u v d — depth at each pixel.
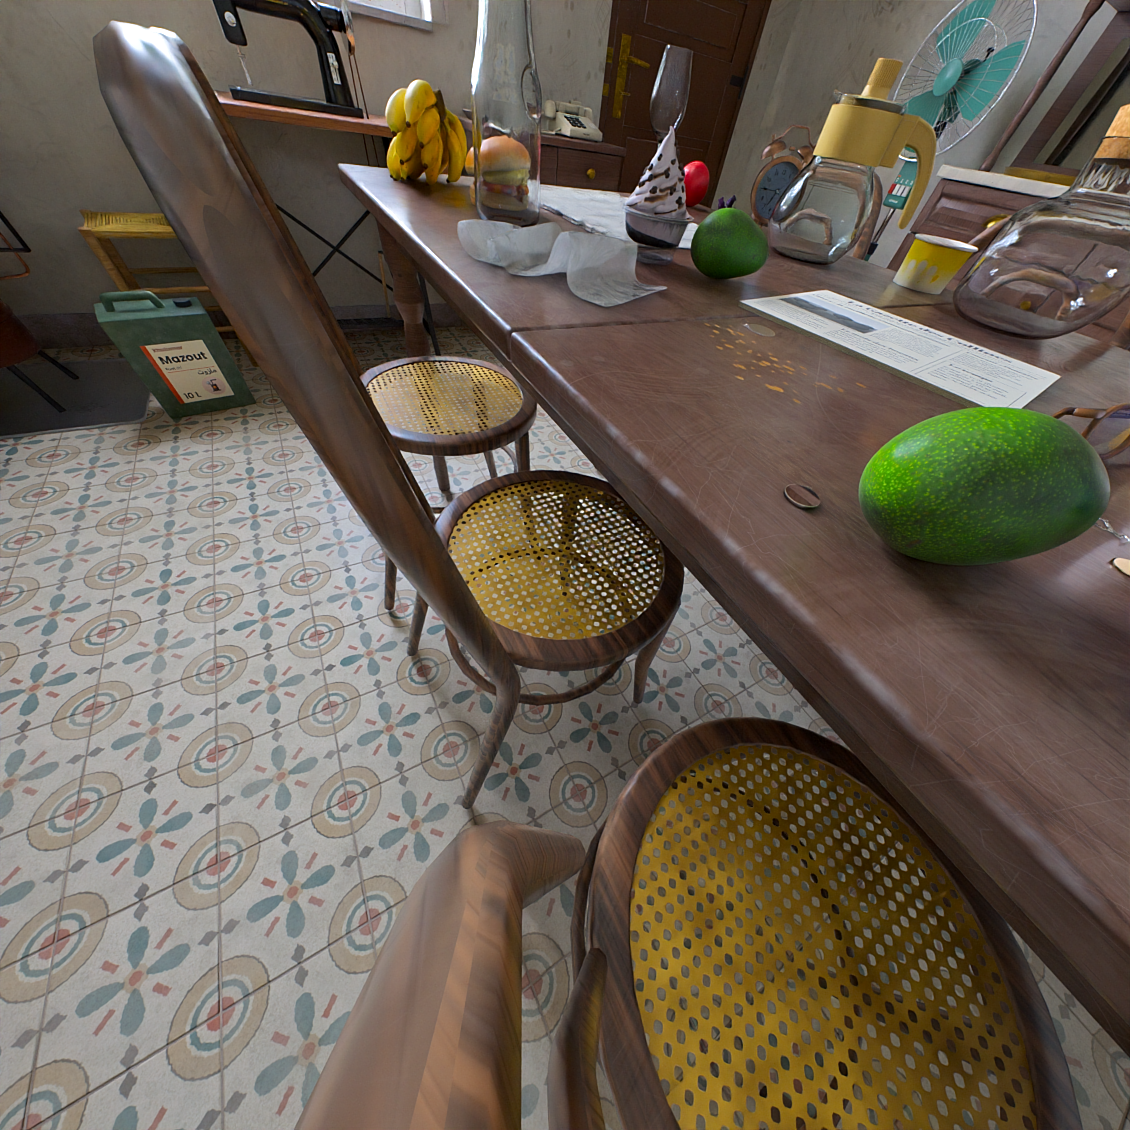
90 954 0.567
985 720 0.139
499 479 0.663
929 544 0.165
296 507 1.177
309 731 0.791
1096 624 0.179
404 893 0.652
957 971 0.327
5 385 1.369
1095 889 0.110
